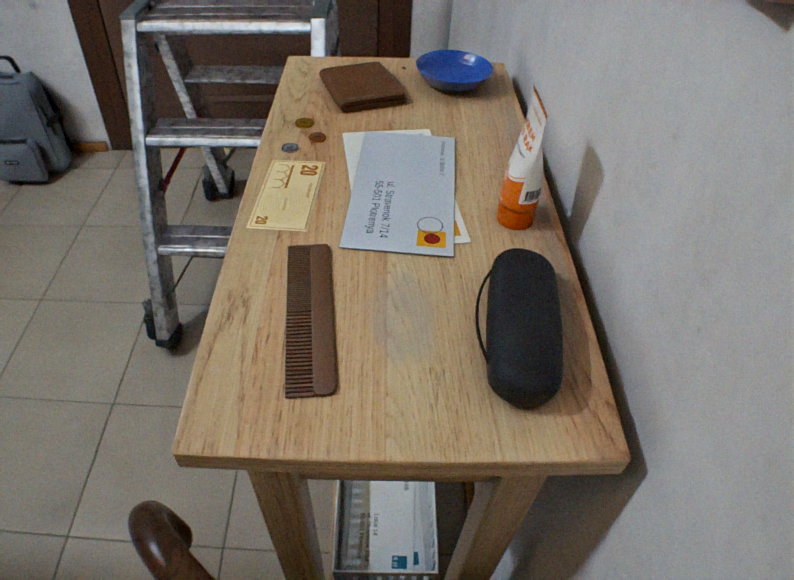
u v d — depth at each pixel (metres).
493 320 0.464
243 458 0.412
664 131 0.416
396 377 0.464
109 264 1.690
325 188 0.639
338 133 0.721
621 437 0.427
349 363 0.472
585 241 0.589
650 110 0.439
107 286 1.625
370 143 0.701
